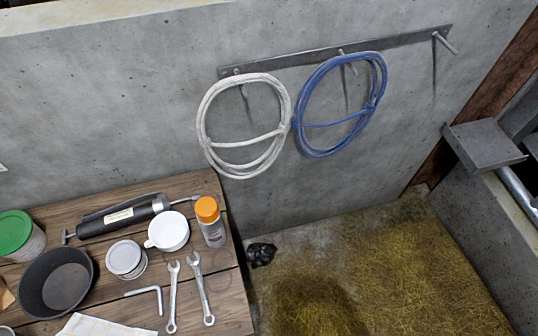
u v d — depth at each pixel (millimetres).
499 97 1547
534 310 1555
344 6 863
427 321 1788
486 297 1759
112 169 1145
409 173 1868
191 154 1196
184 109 1007
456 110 1445
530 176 2268
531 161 2264
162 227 1129
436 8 951
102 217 1121
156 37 793
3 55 730
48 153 1004
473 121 1563
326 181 1668
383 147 1539
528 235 1525
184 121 1049
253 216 1775
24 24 718
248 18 817
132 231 1146
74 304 956
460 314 1776
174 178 1256
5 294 1031
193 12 767
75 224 1158
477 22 1042
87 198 1211
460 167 1814
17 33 703
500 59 1248
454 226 1969
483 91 1502
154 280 1062
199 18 783
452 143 1480
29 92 821
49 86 822
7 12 739
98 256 1101
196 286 1053
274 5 808
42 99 847
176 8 751
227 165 1172
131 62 829
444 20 997
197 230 1150
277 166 1423
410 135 1516
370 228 2066
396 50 1046
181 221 1120
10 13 737
